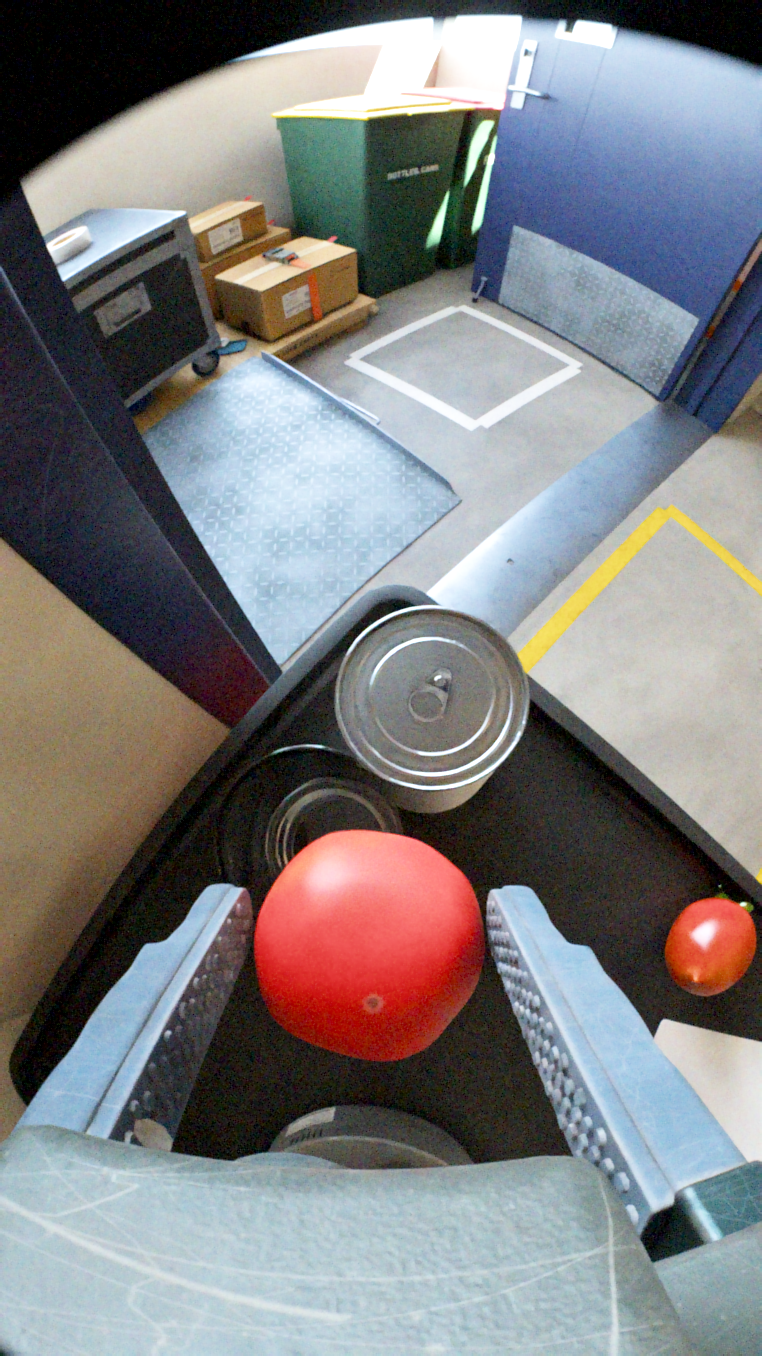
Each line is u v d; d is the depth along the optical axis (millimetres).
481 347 1465
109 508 145
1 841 197
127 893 259
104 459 126
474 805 320
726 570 1413
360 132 661
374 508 1254
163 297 754
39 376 79
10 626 138
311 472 1217
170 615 227
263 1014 279
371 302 1306
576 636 1294
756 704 1344
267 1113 267
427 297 1502
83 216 550
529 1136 288
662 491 1433
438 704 217
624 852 328
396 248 1255
